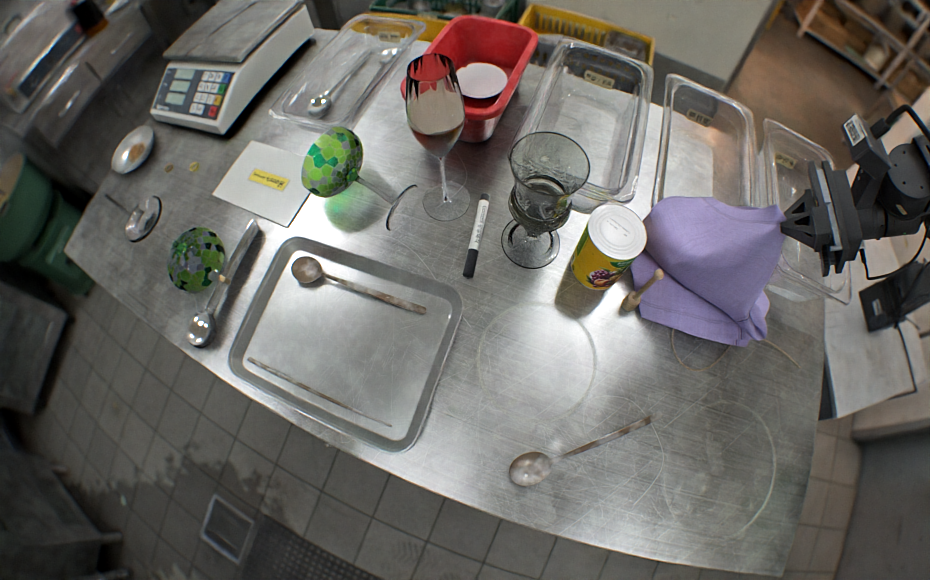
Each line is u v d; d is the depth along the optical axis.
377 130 0.645
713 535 0.397
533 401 0.477
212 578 1.010
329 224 0.576
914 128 0.996
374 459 0.451
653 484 0.431
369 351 0.502
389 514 1.148
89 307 1.424
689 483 0.428
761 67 2.032
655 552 0.396
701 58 1.384
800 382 0.468
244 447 1.218
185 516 1.097
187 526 1.082
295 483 1.178
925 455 0.741
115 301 1.436
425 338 0.508
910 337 0.557
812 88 2.001
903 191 0.200
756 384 0.472
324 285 0.537
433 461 0.451
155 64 1.395
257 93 0.705
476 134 0.593
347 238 0.566
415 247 0.559
